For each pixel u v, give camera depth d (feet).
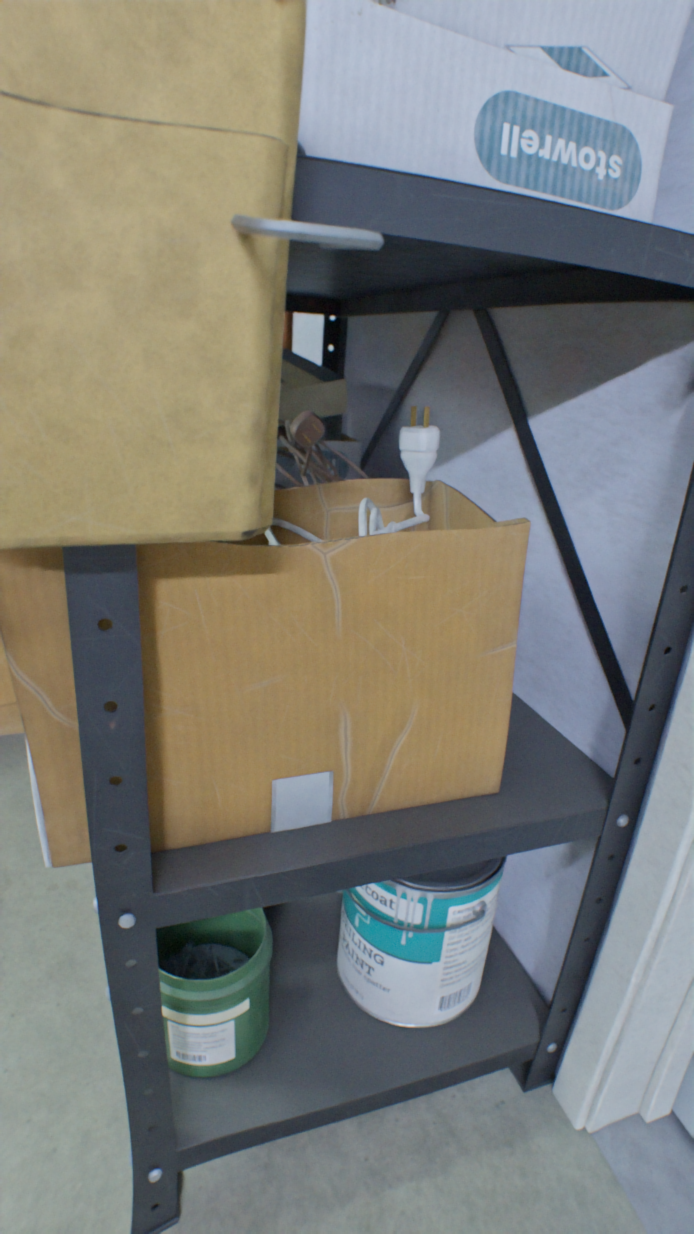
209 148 0.709
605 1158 2.161
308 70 1.140
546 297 2.166
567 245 1.234
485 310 2.561
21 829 3.474
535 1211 2.020
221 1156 1.916
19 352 0.739
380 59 1.181
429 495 2.064
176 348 0.793
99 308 0.747
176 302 0.771
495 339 2.509
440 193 1.124
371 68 1.180
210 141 0.706
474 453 2.735
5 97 0.634
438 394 3.000
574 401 2.140
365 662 1.571
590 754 2.169
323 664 1.532
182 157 0.704
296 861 1.591
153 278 0.751
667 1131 2.239
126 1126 2.142
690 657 1.696
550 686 2.345
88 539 0.862
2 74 0.720
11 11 0.709
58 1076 2.274
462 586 1.587
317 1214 1.963
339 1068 2.119
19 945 2.787
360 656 1.559
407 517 2.069
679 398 1.742
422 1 1.189
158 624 1.363
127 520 0.864
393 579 1.509
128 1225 1.931
